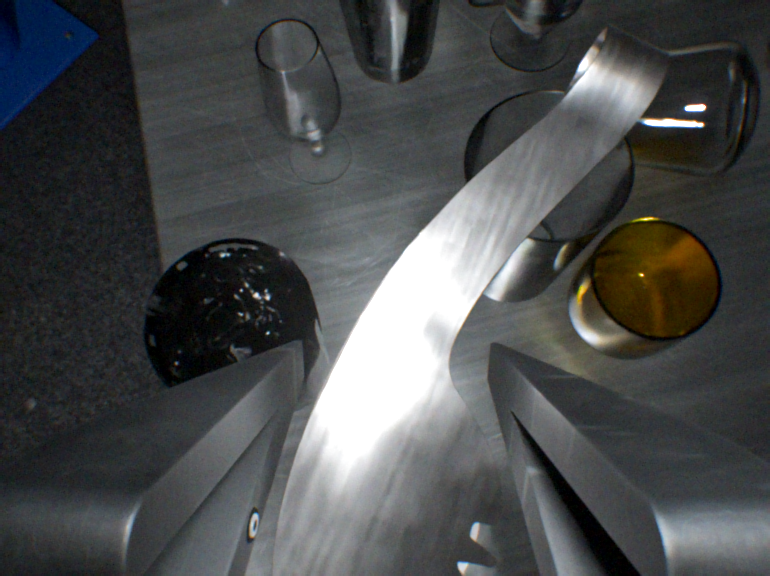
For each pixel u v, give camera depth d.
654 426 0.092
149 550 0.074
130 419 0.093
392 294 0.131
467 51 0.534
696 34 0.528
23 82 1.563
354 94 0.527
